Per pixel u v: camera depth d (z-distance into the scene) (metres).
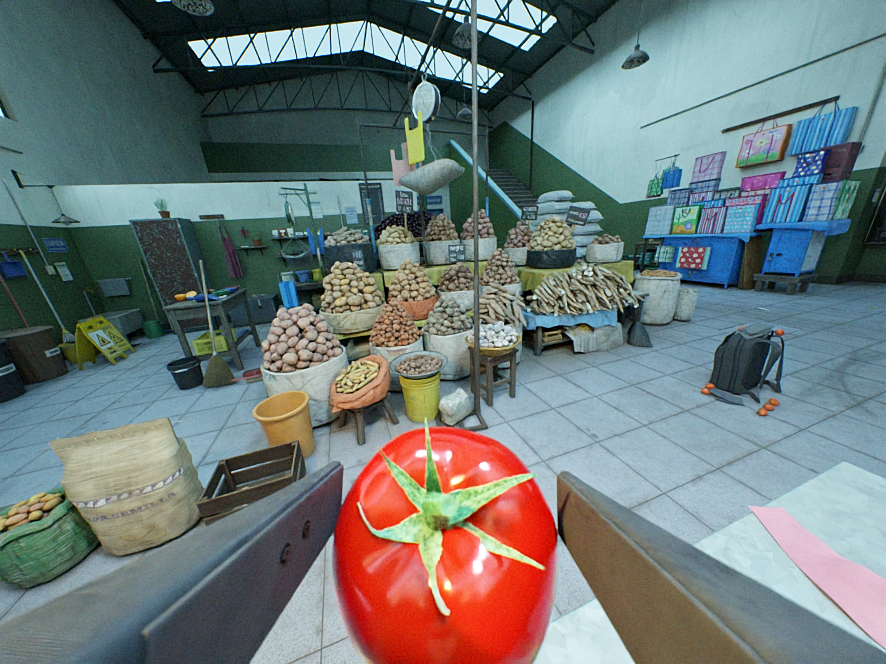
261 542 0.057
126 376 3.274
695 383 2.300
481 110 13.318
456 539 0.082
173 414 2.415
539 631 0.074
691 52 6.194
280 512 0.066
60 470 1.853
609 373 2.553
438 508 0.072
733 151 5.830
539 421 1.986
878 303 3.830
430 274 3.342
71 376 3.392
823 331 3.088
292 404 1.904
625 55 7.485
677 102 6.589
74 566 1.258
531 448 1.747
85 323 3.546
